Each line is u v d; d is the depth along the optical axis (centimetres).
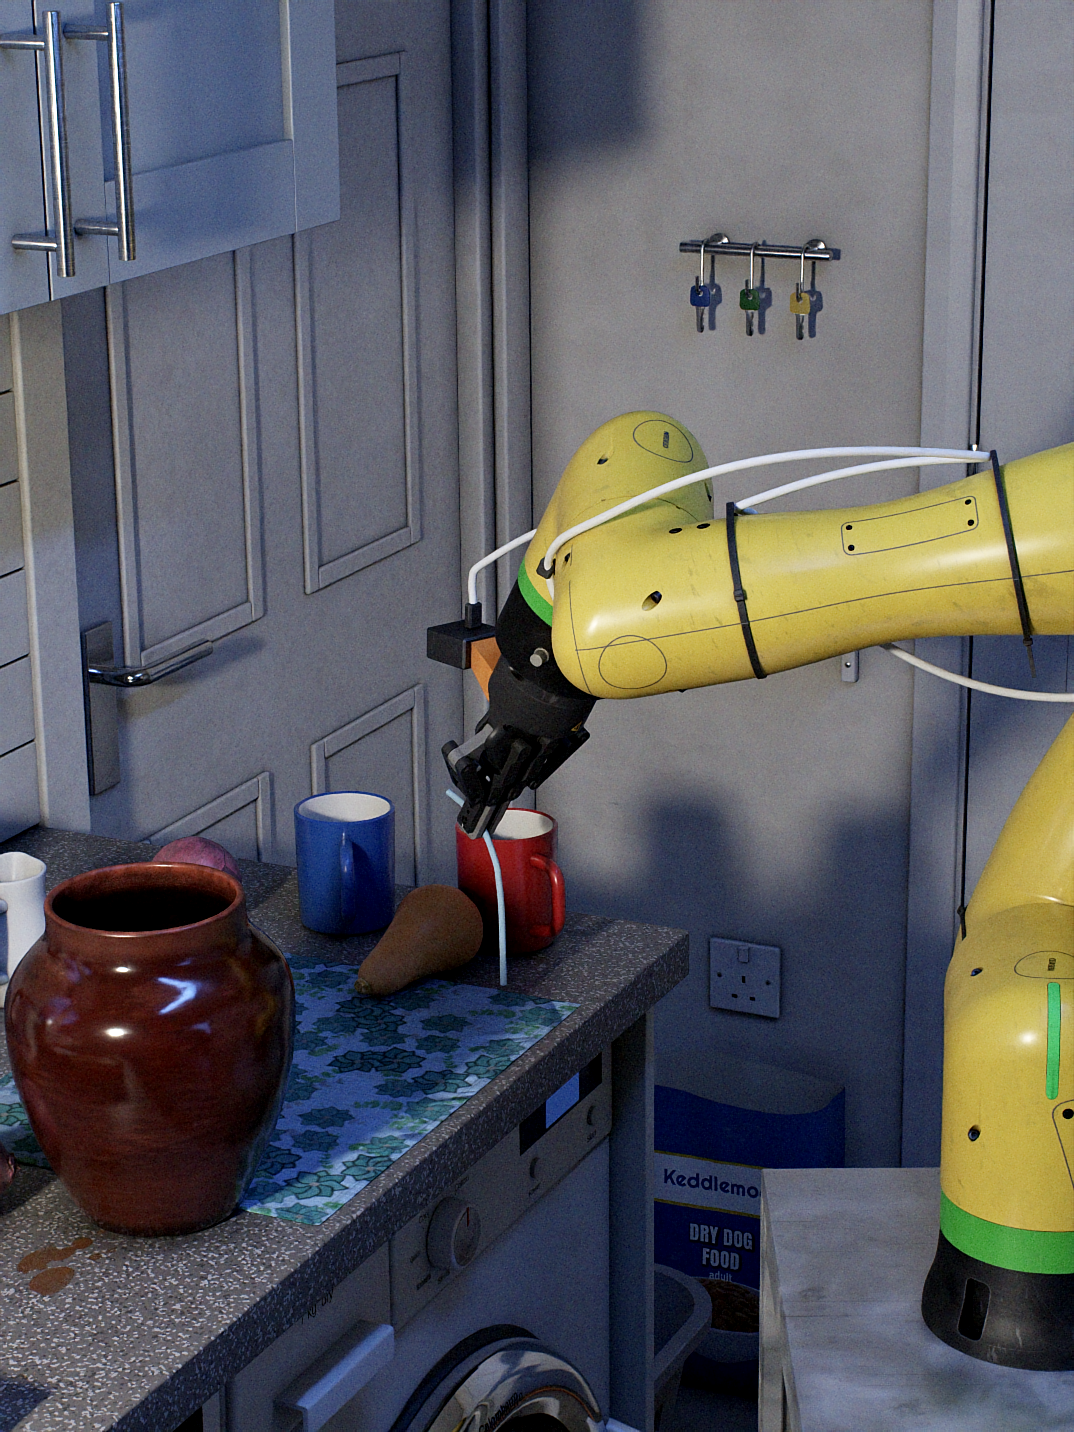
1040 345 323.8
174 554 294.2
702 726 352.8
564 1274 249.5
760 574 193.9
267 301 304.1
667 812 357.8
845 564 193.5
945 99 319.3
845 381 333.9
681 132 334.1
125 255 209.4
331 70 239.4
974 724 338.7
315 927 246.4
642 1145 254.1
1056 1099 199.5
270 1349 204.9
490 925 240.9
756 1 326.5
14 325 259.0
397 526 334.5
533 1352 236.6
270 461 308.3
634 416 208.9
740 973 358.5
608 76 336.0
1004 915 214.3
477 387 342.6
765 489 341.4
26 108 204.0
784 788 350.5
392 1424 224.0
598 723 358.5
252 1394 203.4
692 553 195.4
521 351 346.3
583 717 219.5
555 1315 248.8
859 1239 222.2
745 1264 351.8
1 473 260.5
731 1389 357.1
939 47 318.1
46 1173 206.0
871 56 322.9
